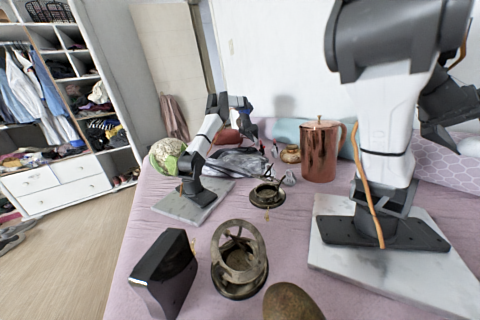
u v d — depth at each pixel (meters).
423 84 0.141
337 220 0.347
